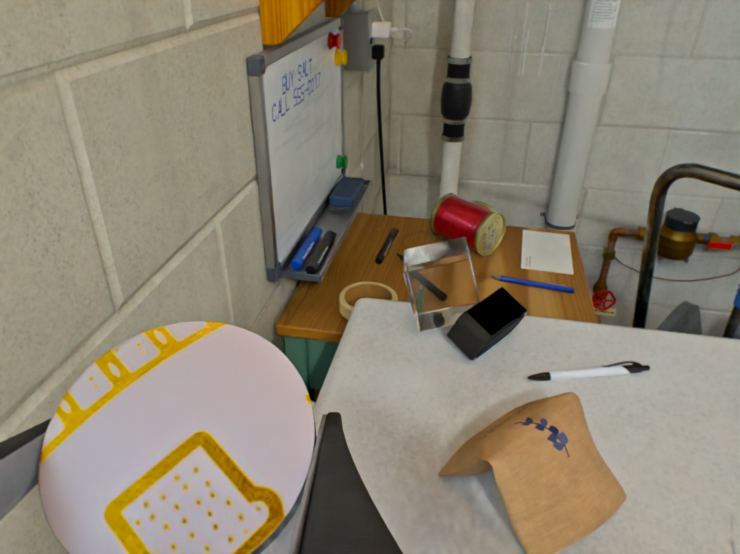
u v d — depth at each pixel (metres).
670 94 1.638
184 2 0.552
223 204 0.680
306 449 0.128
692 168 0.791
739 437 0.564
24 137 0.372
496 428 0.504
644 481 0.517
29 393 0.405
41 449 0.126
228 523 0.118
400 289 0.989
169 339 0.142
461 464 0.492
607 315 1.922
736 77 1.584
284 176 0.849
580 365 0.658
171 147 0.551
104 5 0.435
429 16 1.661
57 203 0.408
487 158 1.837
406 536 0.469
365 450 0.548
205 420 0.131
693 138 1.684
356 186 1.120
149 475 0.123
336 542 0.083
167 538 0.116
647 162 1.744
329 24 0.986
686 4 1.522
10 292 0.374
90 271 0.452
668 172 0.822
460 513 0.488
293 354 0.932
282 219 0.861
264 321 0.870
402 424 0.577
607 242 1.898
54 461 0.124
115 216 0.476
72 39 0.405
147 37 0.497
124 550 0.115
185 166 0.582
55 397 0.427
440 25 1.667
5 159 0.358
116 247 0.482
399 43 1.715
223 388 0.135
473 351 0.645
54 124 0.396
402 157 1.892
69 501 0.120
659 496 0.503
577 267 1.058
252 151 0.750
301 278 0.870
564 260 1.078
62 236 0.417
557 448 0.479
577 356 0.672
